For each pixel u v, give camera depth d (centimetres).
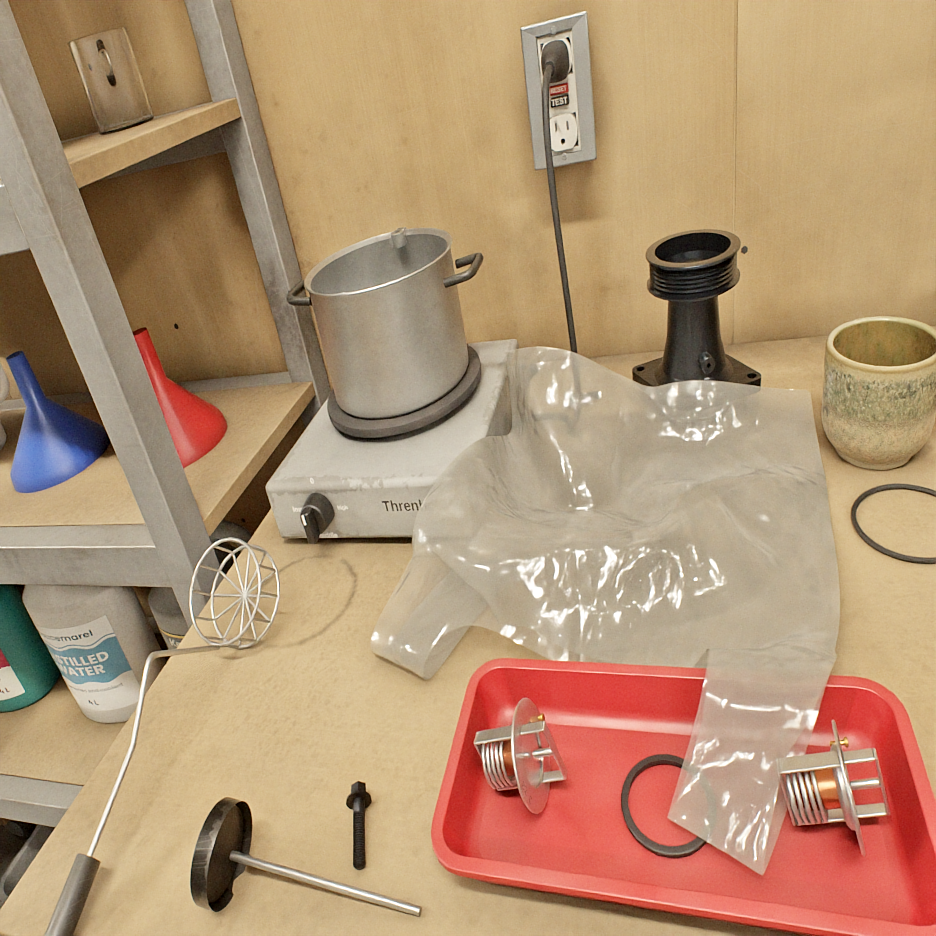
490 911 37.3
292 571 64.8
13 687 118.1
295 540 68.7
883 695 38.4
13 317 108.5
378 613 57.7
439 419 67.3
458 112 77.0
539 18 70.7
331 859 41.6
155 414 64.8
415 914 37.8
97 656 106.2
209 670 56.9
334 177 84.2
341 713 50.2
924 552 49.8
